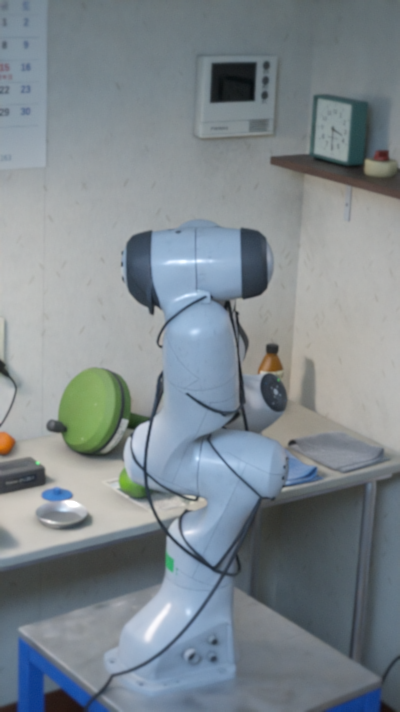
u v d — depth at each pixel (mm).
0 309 2766
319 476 2732
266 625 2306
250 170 3025
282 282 3168
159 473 2069
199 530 2089
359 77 2916
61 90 2707
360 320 3022
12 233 2734
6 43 2608
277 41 2970
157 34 2795
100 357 2937
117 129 2804
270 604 3439
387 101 2854
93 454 2767
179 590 2125
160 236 1941
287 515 3350
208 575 2108
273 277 3148
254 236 1935
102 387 2721
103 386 2720
